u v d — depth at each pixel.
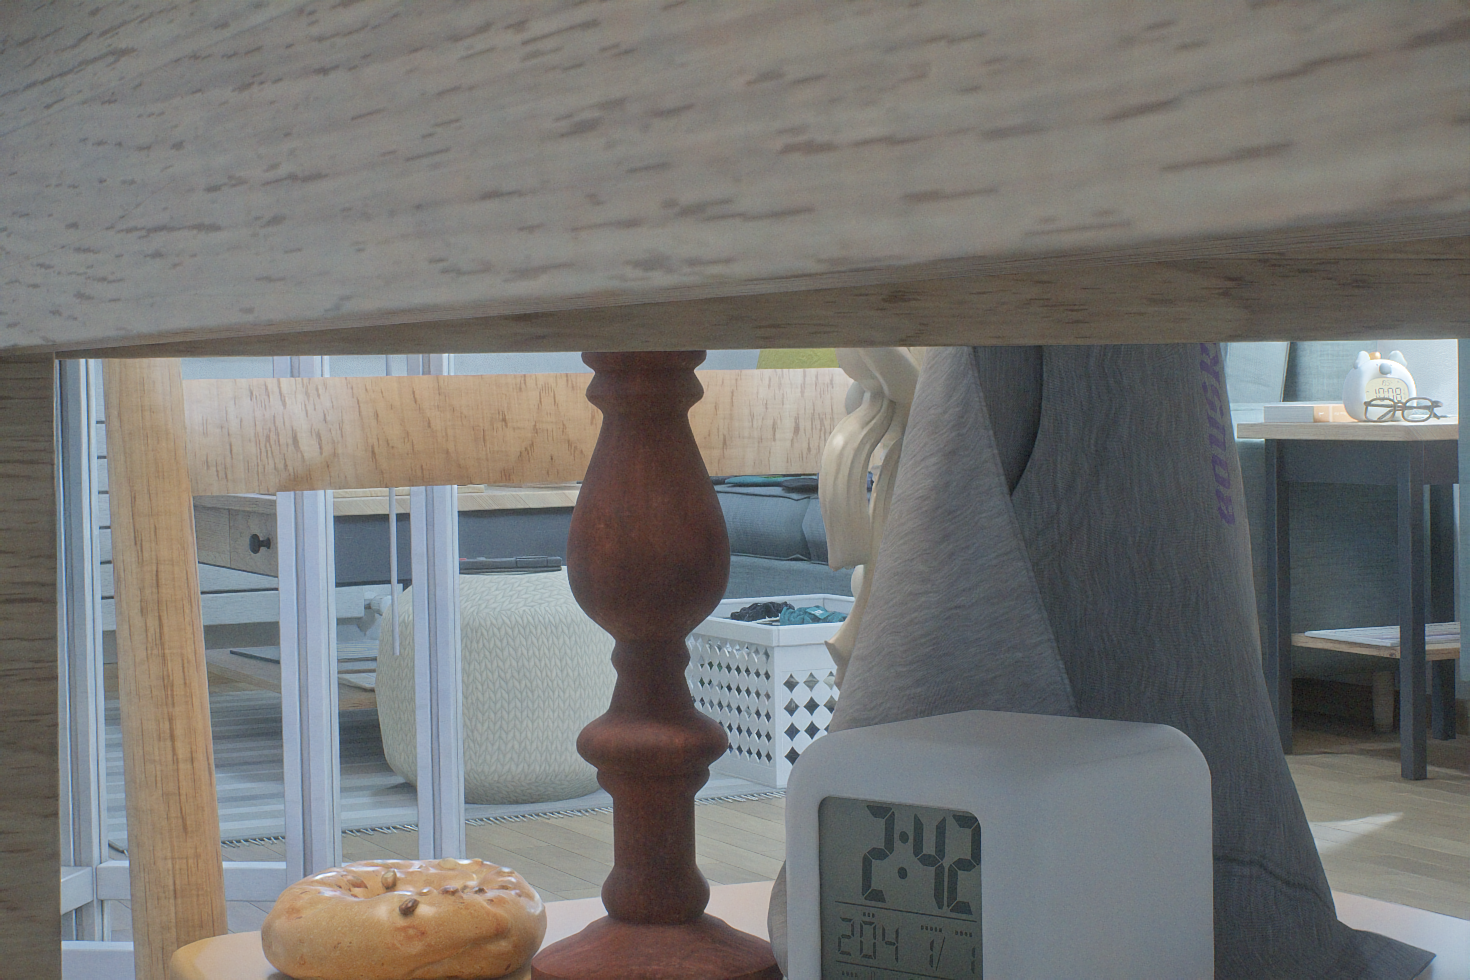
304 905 0.862
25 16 0.476
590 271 0.260
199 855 0.956
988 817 0.694
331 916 0.851
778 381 1.090
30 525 0.634
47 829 0.639
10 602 0.633
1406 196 0.156
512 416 1.047
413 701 4.246
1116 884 0.712
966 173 0.199
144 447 0.964
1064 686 0.786
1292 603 4.809
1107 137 0.183
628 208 0.252
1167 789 0.729
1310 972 0.828
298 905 0.864
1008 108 0.193
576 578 0.843
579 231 0.262
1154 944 0.725
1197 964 0.739
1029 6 0.190
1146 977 0.722
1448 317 0.828
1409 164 0.156
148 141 0.404
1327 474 4.560
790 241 0.224
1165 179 0.177
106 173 0.428
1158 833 0.726
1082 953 0.702
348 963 0.847
